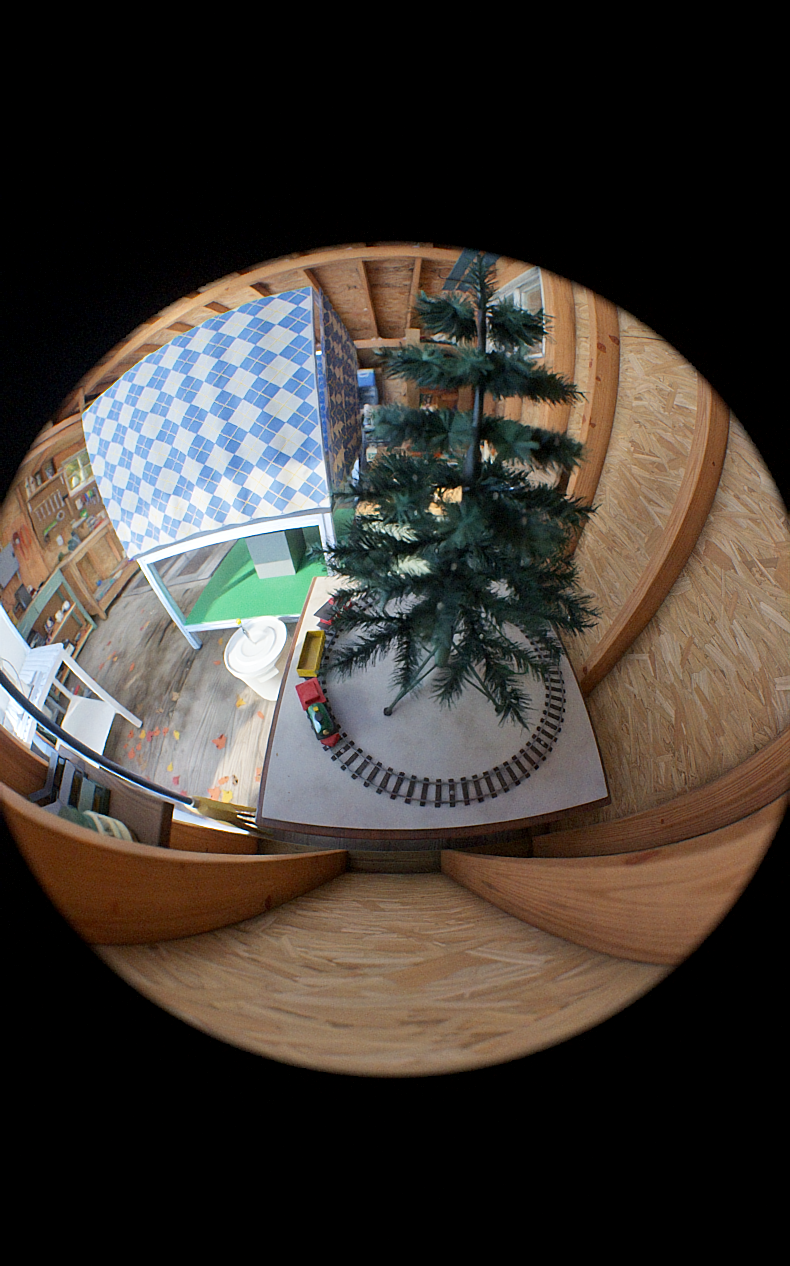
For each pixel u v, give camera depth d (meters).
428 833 0.419
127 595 2.005
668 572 0.347
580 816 0.679
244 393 0.464
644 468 0.349
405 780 0.473
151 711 1.208
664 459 0.269
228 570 1.607
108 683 1.318
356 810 0.439
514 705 0.313
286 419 0.582
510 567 0.336
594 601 0.698
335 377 0.627
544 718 0.537
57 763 0.143
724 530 0.179
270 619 1.211
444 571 0.325
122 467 0.501
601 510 0.580
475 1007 0.057
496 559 0.343
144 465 0.535
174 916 0.097
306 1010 0.052
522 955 0.119
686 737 0.327
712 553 0.232
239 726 1.190
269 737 0.530
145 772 0.981
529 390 0.175
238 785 1.014
